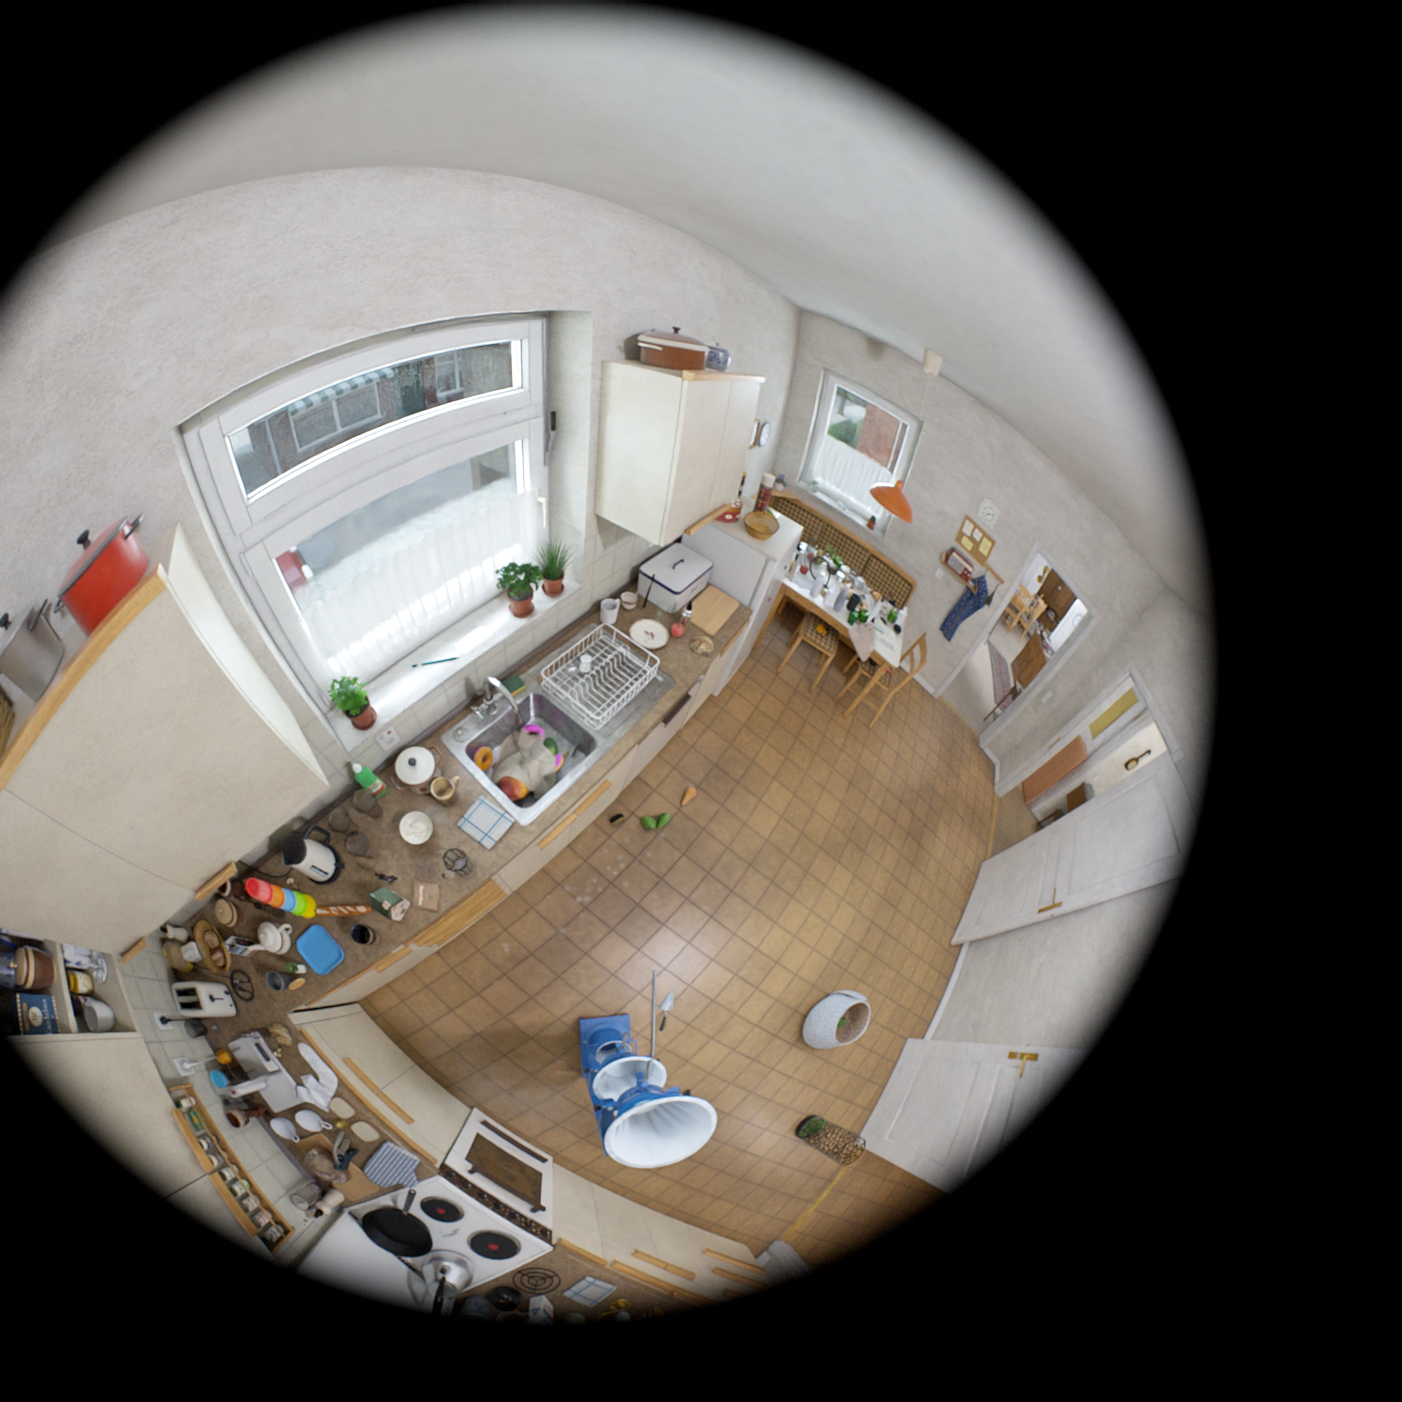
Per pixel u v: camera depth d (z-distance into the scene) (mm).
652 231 697
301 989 829
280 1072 498
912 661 2104
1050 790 1248
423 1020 1376
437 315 631
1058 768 1147
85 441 187
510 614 1694
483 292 648
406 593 1337
